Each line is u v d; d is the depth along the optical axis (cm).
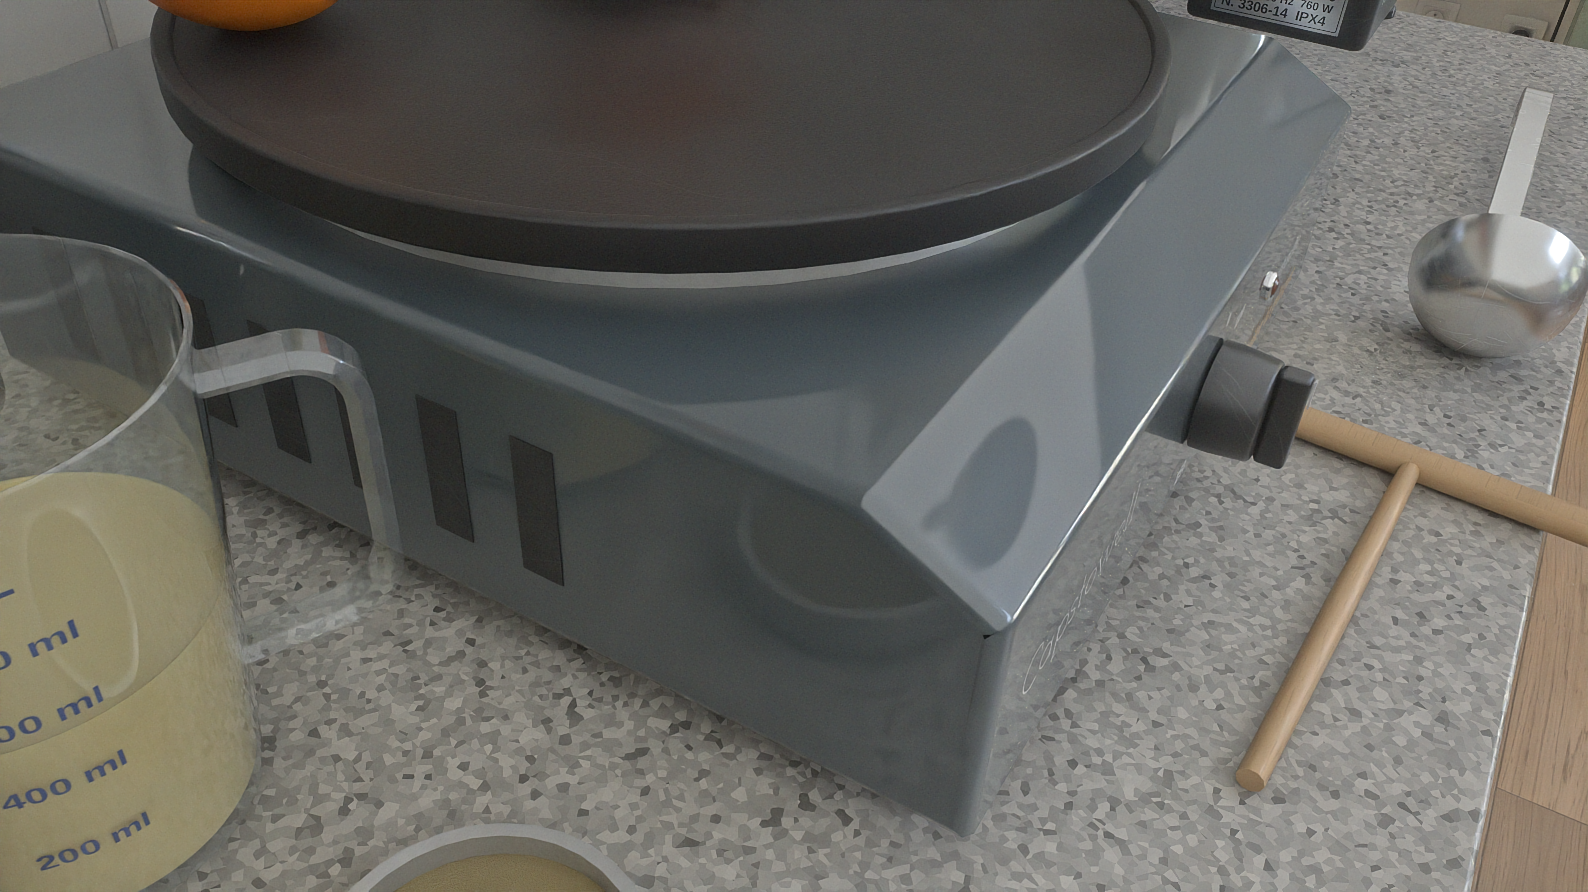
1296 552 48.3
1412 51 90.6
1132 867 37.2
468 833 34.9
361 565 45.7
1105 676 43.0
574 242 35.0
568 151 38.4
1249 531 49.2
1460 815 39.2
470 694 41.2
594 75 43.0
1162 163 46.1
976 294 38.3
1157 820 38.6
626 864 36.6
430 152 37.9
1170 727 41.4
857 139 39.9
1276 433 45.0
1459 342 58.0
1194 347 40.7
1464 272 55.8
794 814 38.2
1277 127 51.9
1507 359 59.5
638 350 35.2
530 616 40.8
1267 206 47.9
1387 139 78.5
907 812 38.4
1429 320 58.2
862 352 35.6
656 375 34.4
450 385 36.7
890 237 36.4
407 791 38.2
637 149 38.7
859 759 35.8
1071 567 34.7
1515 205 68.4
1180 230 44.1
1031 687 35.7
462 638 43.1
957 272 39.3
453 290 37.3
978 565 31.2
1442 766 40.6
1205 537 48.8
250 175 38.1
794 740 36.9
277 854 36.4
